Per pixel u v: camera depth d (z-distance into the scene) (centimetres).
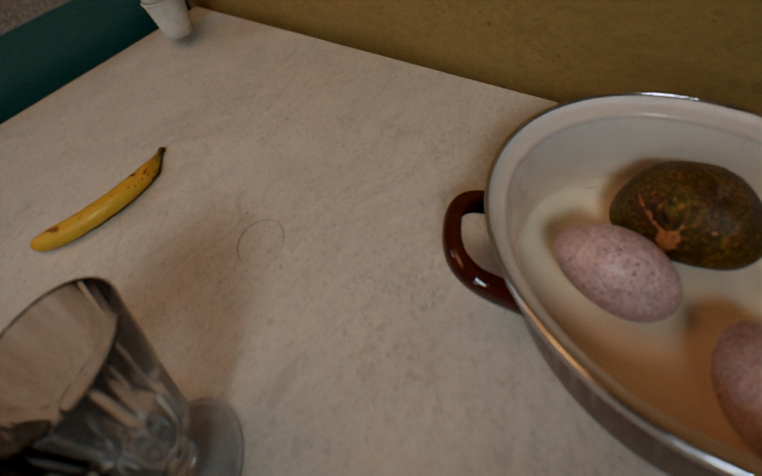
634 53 41.4
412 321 33.3
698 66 38.1
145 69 83.1
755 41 34.3
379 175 46.2
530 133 34.1
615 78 44.1
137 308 40.6
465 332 31.7
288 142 54.5
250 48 78.8
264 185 49.4
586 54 44.8
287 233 43.1
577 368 20.5
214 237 45.1
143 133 64.9
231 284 40.1
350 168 48.1
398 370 30.8
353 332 33.8
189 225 47.4
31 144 70.9
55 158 65.5
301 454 28.4
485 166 43.5
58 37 92.1
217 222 46.7
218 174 53.0
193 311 38.8
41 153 67.8
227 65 75.7
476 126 48.3
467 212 33.8
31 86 90.0
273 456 28.7
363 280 37.0
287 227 43.7
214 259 42.8
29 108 82.2
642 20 39.2
